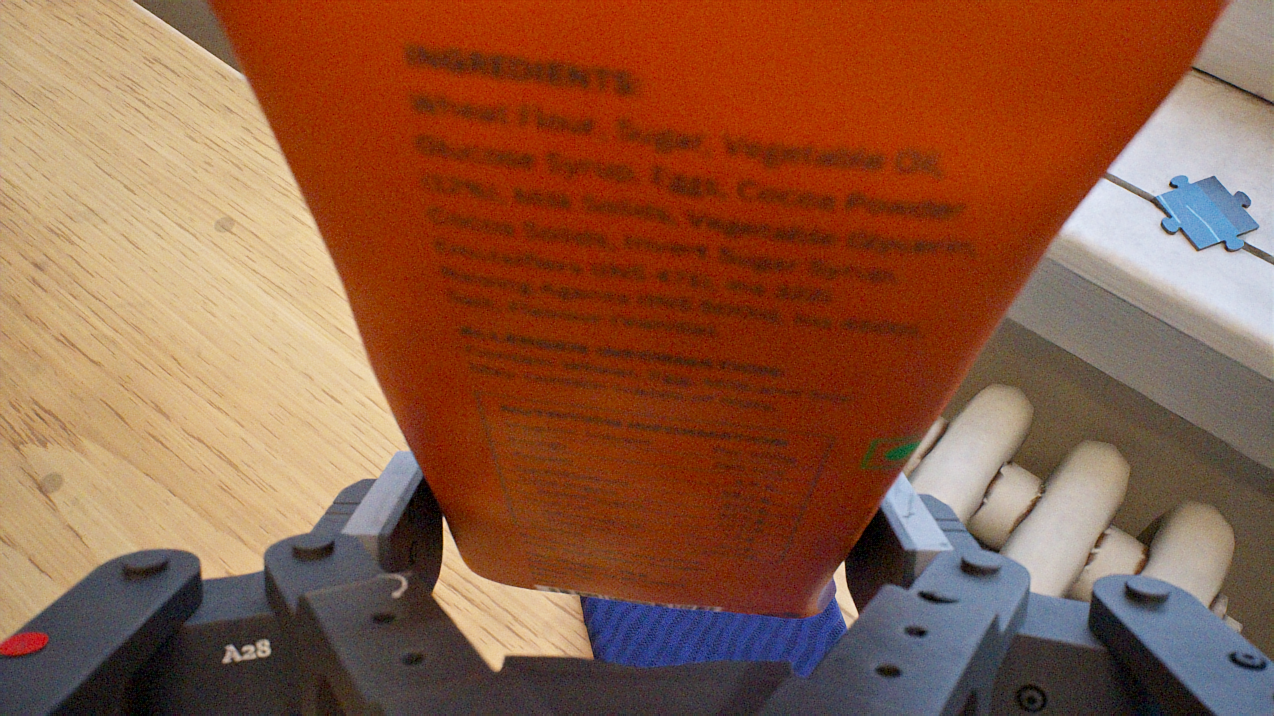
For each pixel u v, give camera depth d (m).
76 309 0.408
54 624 0.115
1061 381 0.692
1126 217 0.536
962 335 0.094
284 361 0.395
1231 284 0.514
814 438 0.114
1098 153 0.076
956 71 0.073
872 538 0.162
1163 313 0.526
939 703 0.096
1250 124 0.568
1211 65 0.580
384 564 0.143
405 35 0.076
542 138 0.080
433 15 0.074
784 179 0.079
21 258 0.421
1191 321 0.518
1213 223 0.530
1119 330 0.600
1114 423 0.687
